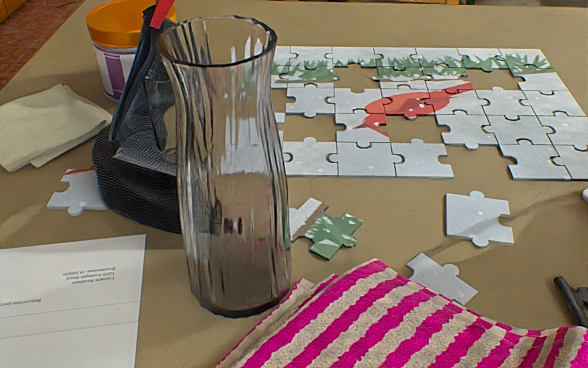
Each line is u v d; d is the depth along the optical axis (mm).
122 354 389
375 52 747
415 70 708
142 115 569
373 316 376
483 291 434
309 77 693
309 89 670
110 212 504
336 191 528
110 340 398
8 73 2181
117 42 598
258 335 398
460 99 653
